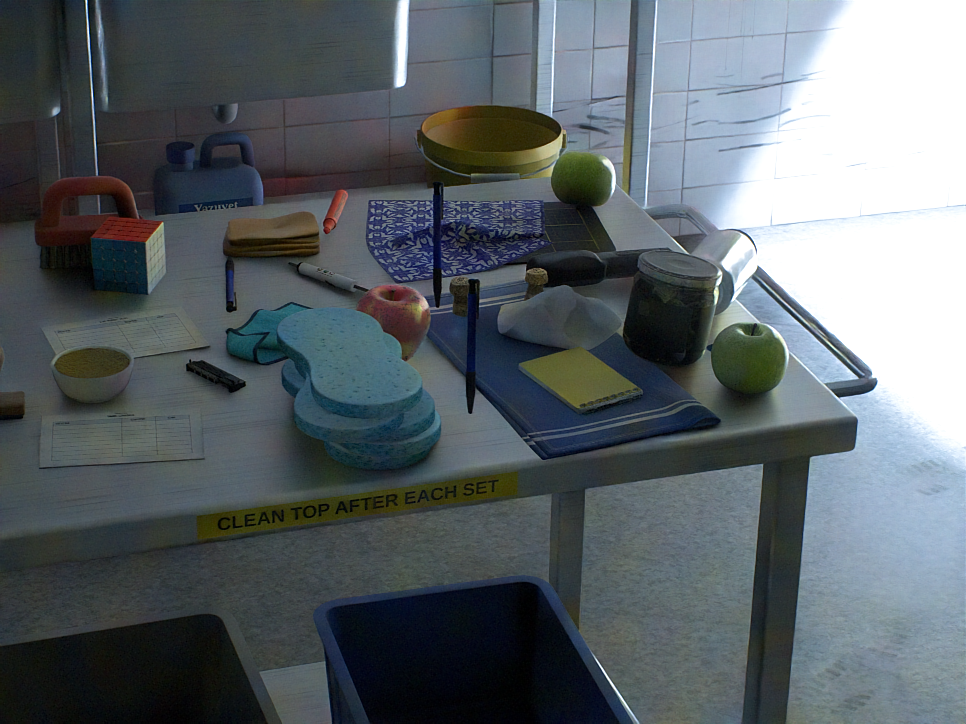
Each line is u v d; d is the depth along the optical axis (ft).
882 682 10.869
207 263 8.059
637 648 11.104
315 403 6.618
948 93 16.218
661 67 15.402
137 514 6.401
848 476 12.777
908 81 16.069
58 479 6.575
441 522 12.211
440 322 7.605
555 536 9.469
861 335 14.531
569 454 6.769
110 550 6.408
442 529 12.142
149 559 11.798
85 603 11.391
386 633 8.926
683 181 15.843
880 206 16.451
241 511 6.487
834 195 16.284
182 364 7.296
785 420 7.009
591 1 15.029
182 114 14.464
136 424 6.889
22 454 6.712
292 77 12.595
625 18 15.159
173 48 12.300
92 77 12.351
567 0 14.973
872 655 11.085
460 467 6.688
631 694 10.736
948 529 12.243
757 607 7.460
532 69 14.935
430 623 8.966
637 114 13.280
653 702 10.678
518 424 6.924
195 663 8.819
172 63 12.337
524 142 14.279
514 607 9.048
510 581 9.007
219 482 6.576
